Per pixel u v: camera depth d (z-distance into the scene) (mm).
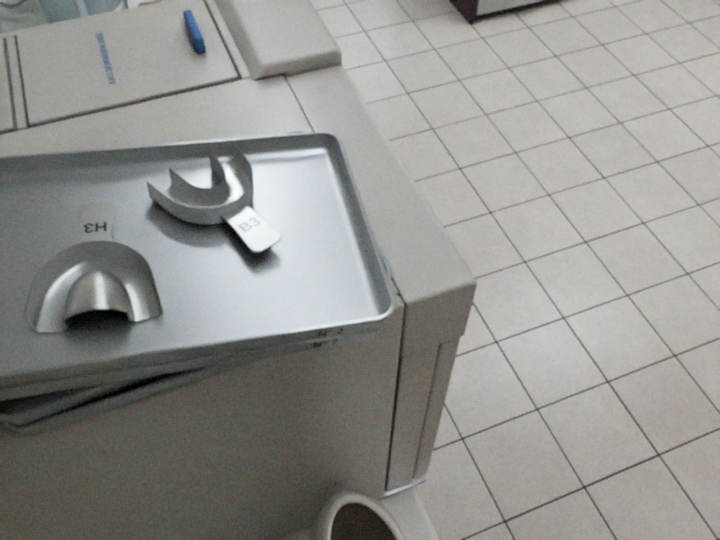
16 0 1634
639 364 2015
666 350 2046
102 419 474
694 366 2013
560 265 2245
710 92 2824
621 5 3233
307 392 564
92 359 381
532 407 1925
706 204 2425
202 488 633
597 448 1851
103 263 440
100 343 404
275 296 440
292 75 689
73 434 475
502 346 2049
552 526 1720
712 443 1863
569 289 2184
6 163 476
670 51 3002
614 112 2737
